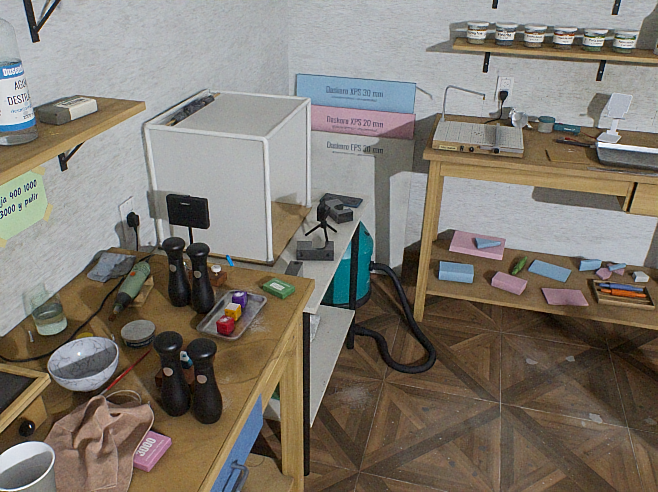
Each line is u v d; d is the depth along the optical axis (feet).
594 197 9.426
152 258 5.265
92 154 4.990
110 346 3.927
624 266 9.479
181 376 3.504
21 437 3.345
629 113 8.698
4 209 4.115
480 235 9.941
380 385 7.922
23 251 4.357
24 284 4.416
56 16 4.346
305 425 6.218
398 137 9.526
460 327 9.083
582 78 8.634
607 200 9.396
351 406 7.572
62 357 3.857
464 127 8.321
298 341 5.138
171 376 3.457
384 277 10.308
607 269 9.473
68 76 4.564
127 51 5.270
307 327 5.584
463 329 9.040
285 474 5.987
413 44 9.014
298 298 4.756
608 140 8.278
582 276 9.345
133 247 5.831
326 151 9.815
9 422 3.162
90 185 5.024
